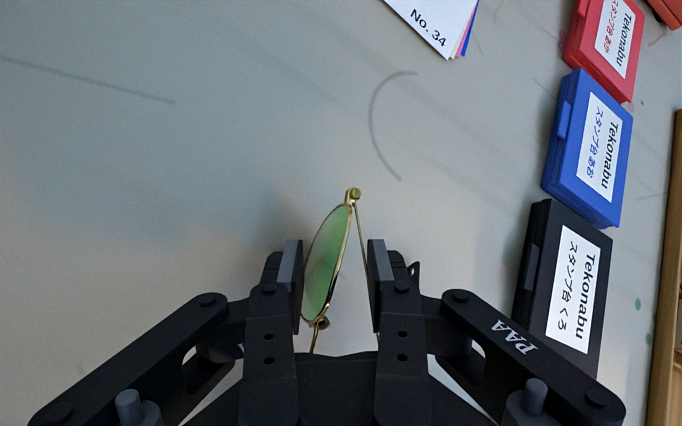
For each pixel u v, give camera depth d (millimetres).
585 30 311
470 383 128
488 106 272
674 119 393
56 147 157
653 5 390
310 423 91
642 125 363
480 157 262
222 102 190
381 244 172
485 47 279
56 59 161
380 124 229
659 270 344
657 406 304
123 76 171
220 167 185
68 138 159
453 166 250
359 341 206
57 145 157
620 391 298
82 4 168
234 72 194
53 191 155
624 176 309
